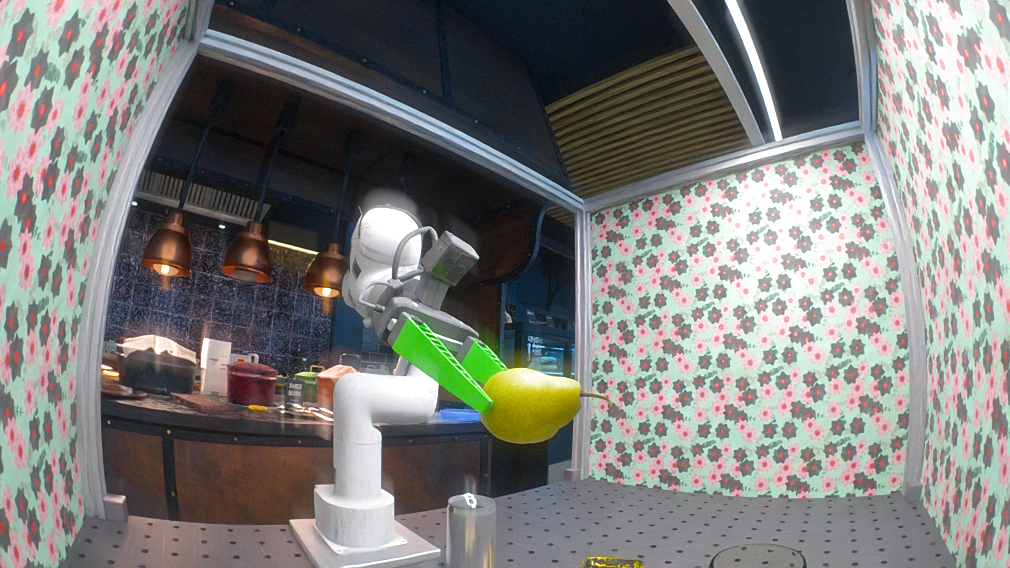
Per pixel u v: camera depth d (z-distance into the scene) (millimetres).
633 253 1138
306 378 1688
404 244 394
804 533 467
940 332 383
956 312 306
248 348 3037
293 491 969
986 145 141
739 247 896
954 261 300
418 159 2204
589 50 2164
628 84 1986
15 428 109
